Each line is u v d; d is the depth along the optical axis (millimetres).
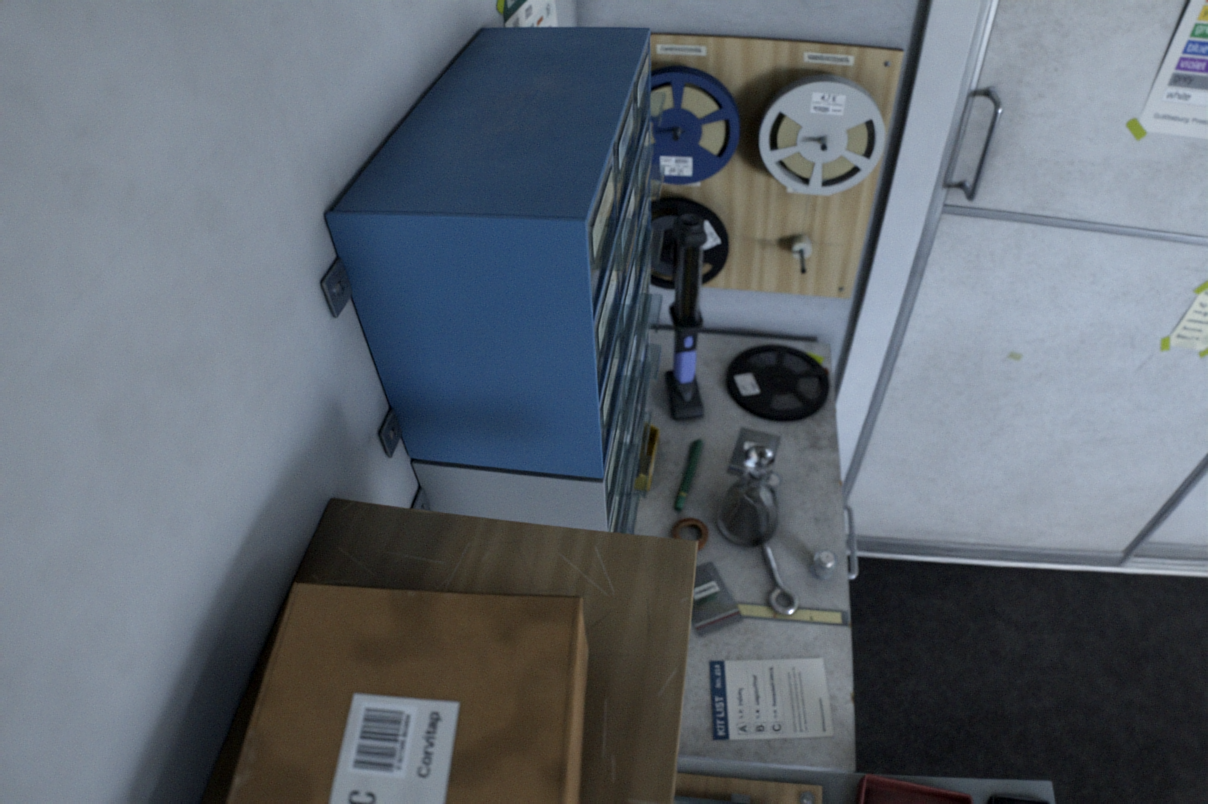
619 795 300
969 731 1499
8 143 185
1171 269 1118
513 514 569
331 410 414
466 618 298
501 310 414
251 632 340
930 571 1797
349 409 437
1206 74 880
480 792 248
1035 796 641
